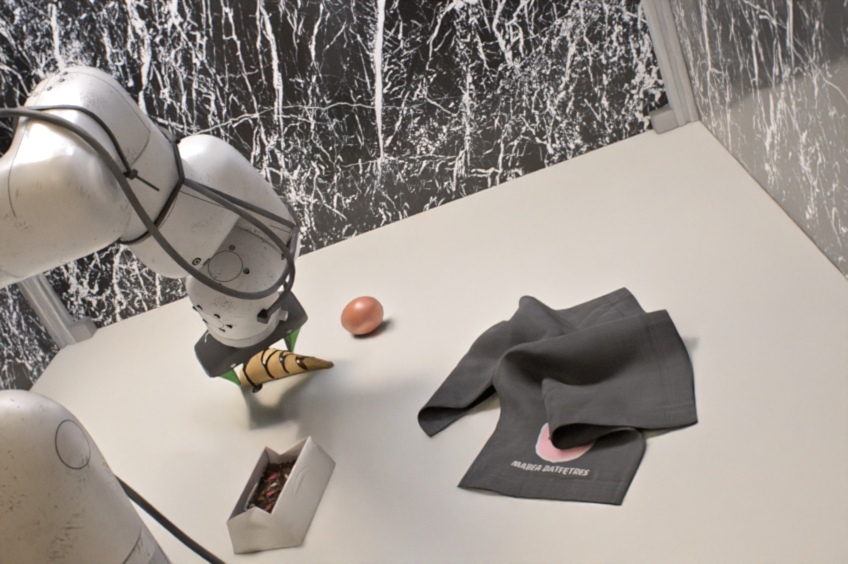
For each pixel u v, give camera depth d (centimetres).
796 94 72.1
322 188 127.3
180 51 119.0
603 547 59.8
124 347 127.5
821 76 64.6
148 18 117.1
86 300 136.7
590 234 101.5
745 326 75.1
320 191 127.6
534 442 72.0
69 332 136.2
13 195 55.0
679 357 74.0
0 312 126.7
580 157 123.4
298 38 117.8
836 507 55.3
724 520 57.8
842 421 61.4
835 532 53.7
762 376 68.7
